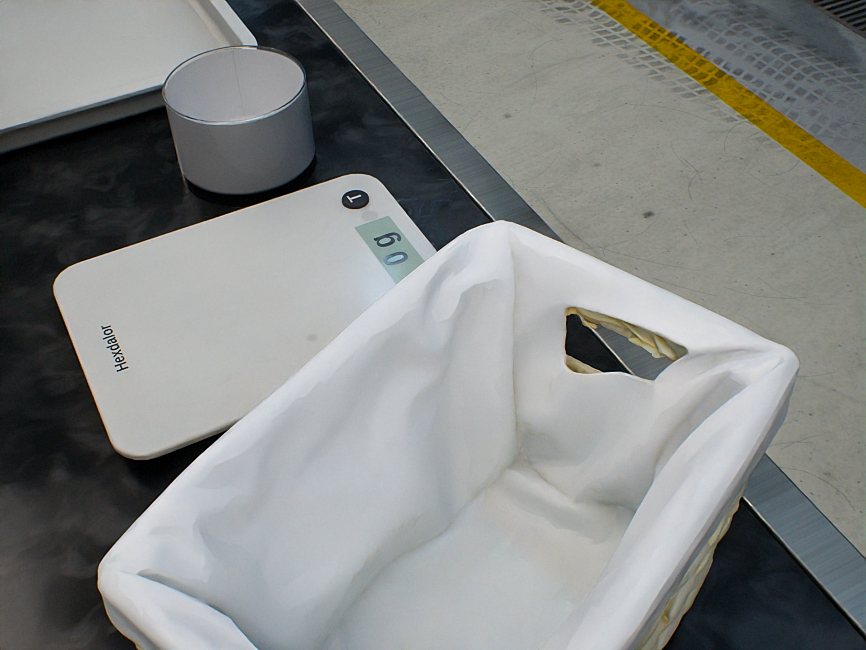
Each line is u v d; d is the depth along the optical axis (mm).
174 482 374
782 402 397
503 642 465
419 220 702
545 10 2548
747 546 516
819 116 2195
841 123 2175
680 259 1894
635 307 437
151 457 549
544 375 484
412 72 2369
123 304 627
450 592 489
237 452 386
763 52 2380
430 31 2495
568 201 2023
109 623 498
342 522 427
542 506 506
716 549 515
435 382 462
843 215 1966
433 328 453
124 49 865
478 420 492
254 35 882
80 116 777
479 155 752
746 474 400
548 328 471
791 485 541
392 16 2552
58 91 823
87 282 642
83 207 724
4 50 871
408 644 471
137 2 922
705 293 1830
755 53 2378
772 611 491
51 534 534
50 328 641
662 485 400
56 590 511
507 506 517
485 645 463
